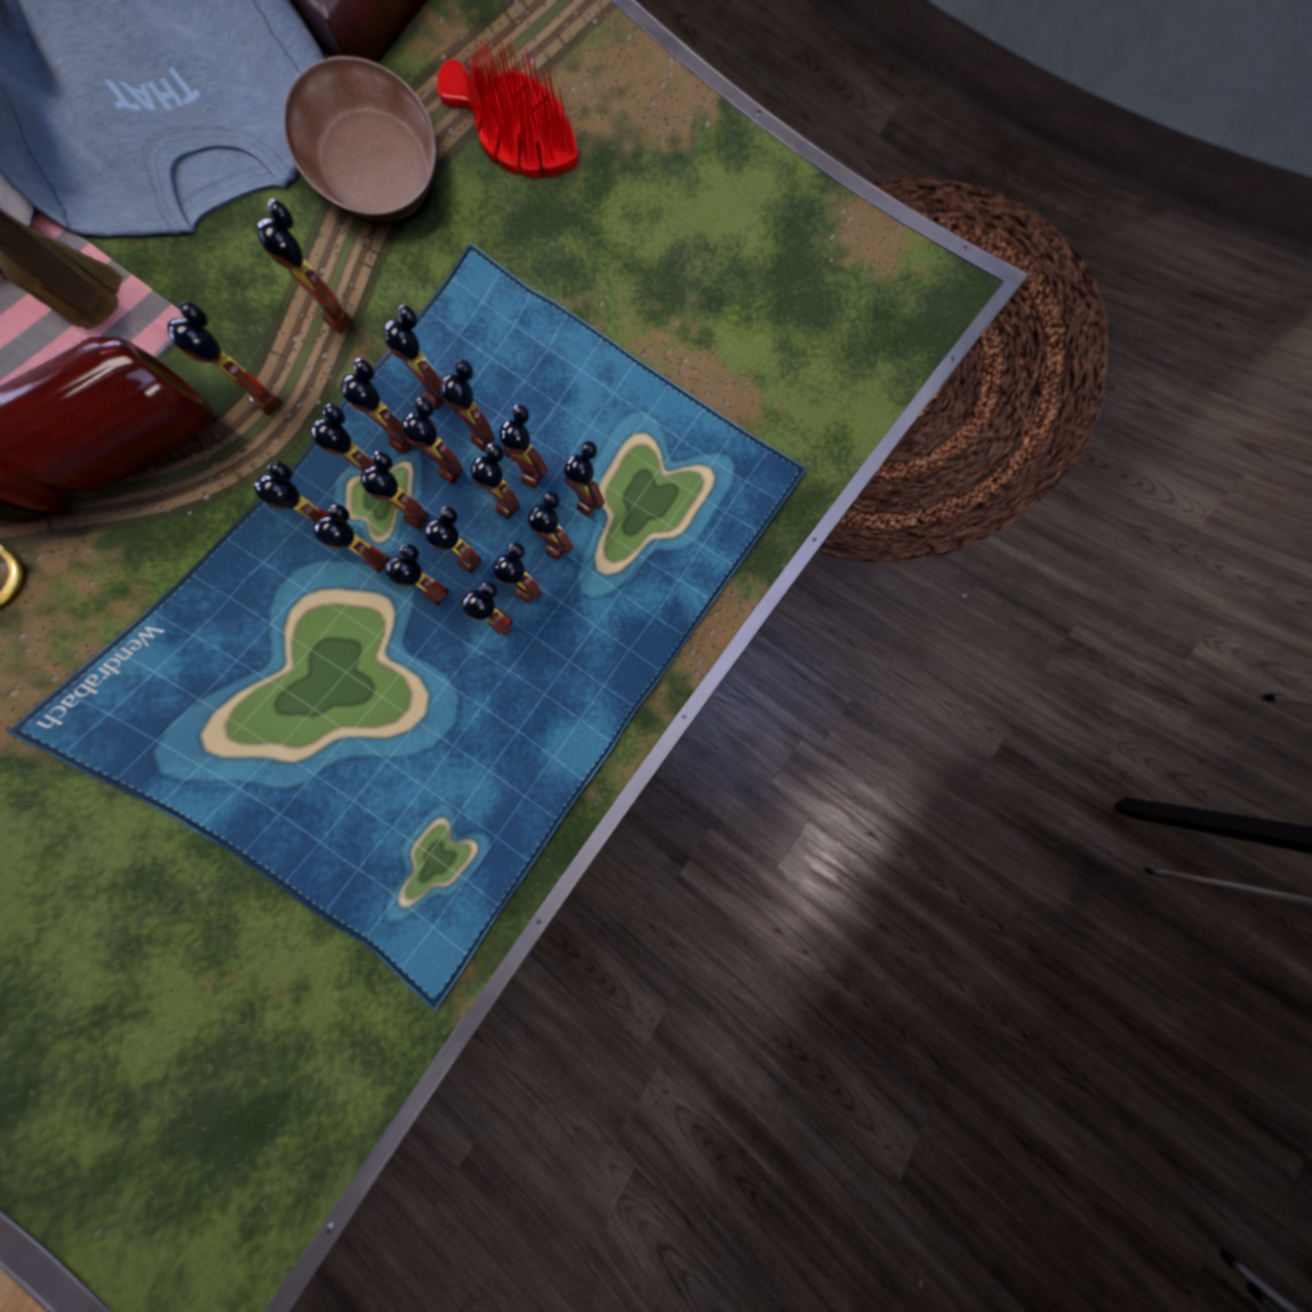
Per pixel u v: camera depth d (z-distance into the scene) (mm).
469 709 505
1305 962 1322
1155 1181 1258
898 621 1441
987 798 1368
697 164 599
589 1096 1267
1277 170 1502
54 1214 455
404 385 558
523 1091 1269
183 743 502
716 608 524
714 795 1368
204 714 506
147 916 482
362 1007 469
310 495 539
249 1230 450
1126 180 1609
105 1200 455
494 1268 1228
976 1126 1264
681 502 539
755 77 1690
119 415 485
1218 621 1438
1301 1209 1260
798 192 593
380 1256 1234
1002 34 1555
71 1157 460
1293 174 1499
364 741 501
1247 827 1131
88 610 524
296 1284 444
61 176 580
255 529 532
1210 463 1501
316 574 527
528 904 480
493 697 507
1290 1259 1248
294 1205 451
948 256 580
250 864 483
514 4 621
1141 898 1336
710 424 551
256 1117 460
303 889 479
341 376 563
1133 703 1406
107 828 494
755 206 591
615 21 619
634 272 582
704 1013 1290
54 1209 456
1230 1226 1252
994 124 1653
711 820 1358
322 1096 460
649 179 597
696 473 544
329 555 530
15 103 561
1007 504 1488
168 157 580
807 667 1422
